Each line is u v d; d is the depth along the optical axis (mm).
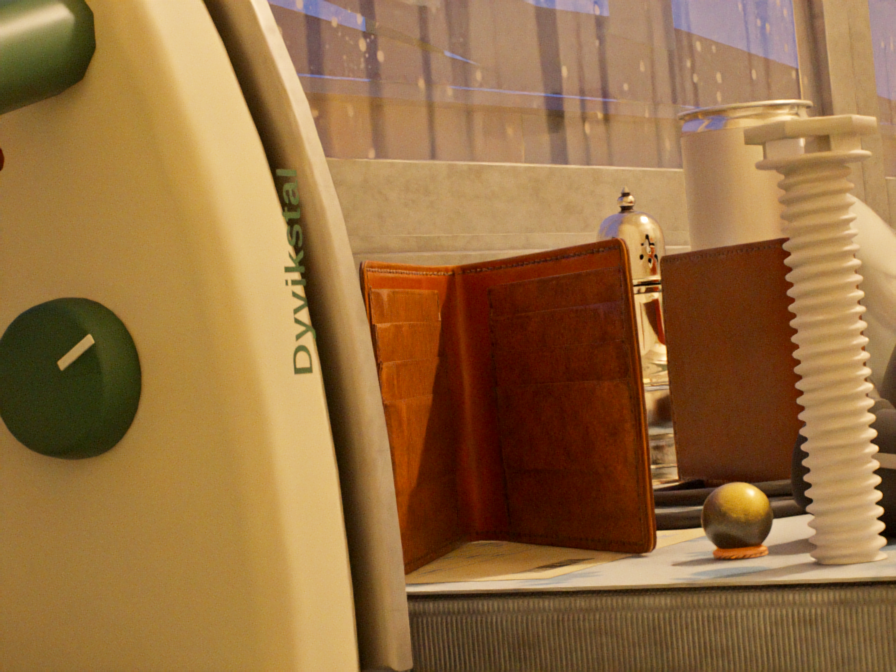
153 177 569
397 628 585
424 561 734
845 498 631
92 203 579
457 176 1314
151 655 574
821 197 632
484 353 798
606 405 714
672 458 1015
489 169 1342
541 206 1387
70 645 586
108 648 580
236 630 561
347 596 576
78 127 580
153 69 571
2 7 559
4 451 595
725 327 912
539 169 1389
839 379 629
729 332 909
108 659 580
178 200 566
